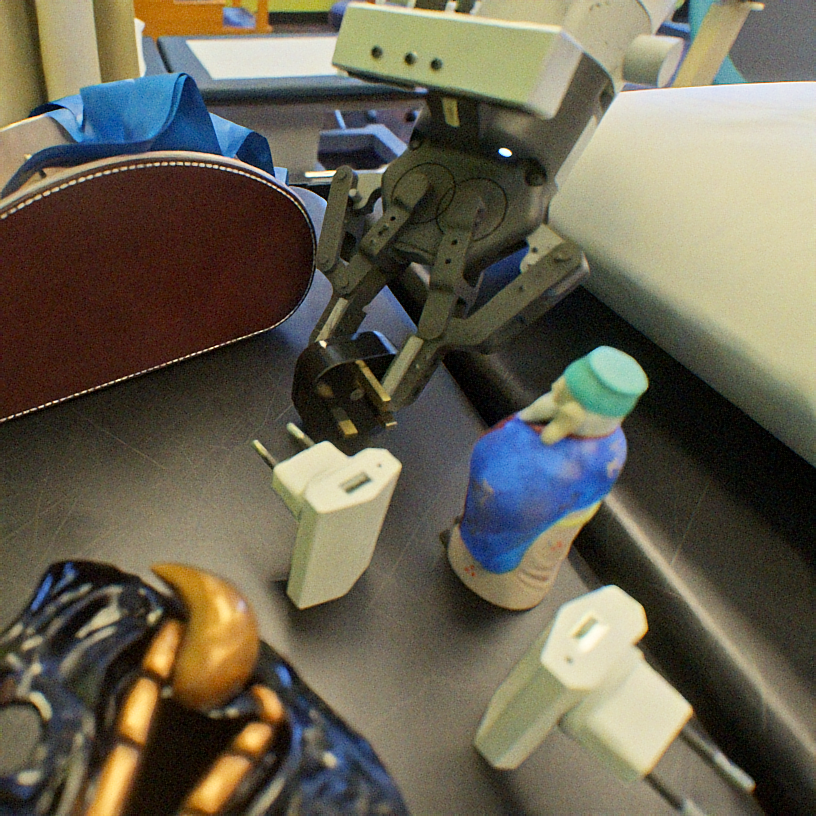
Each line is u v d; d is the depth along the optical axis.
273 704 0.144
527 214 0.264
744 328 0.285
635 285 0.334
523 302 0.257
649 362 0.379
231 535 0.275
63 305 0.300
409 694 0.225
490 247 0.273
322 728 0.153
